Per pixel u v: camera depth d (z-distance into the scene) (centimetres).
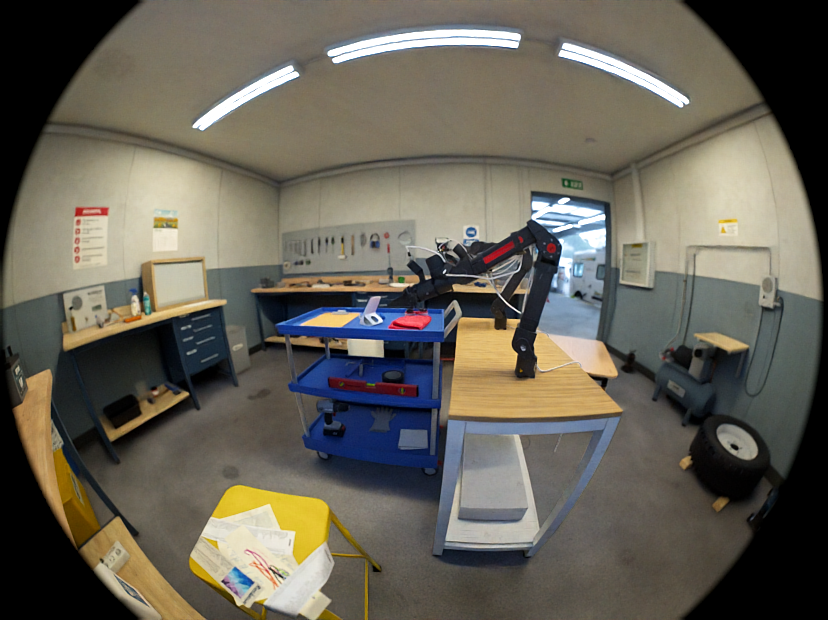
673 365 119.4
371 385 104.0
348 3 47.1
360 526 77.1
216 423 131.3
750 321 47.3
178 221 153.0
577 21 37.9
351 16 57.1
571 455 108.9
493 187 260.6
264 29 49.3
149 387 123.3
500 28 61.1
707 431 53.0
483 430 45.7
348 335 93.4
